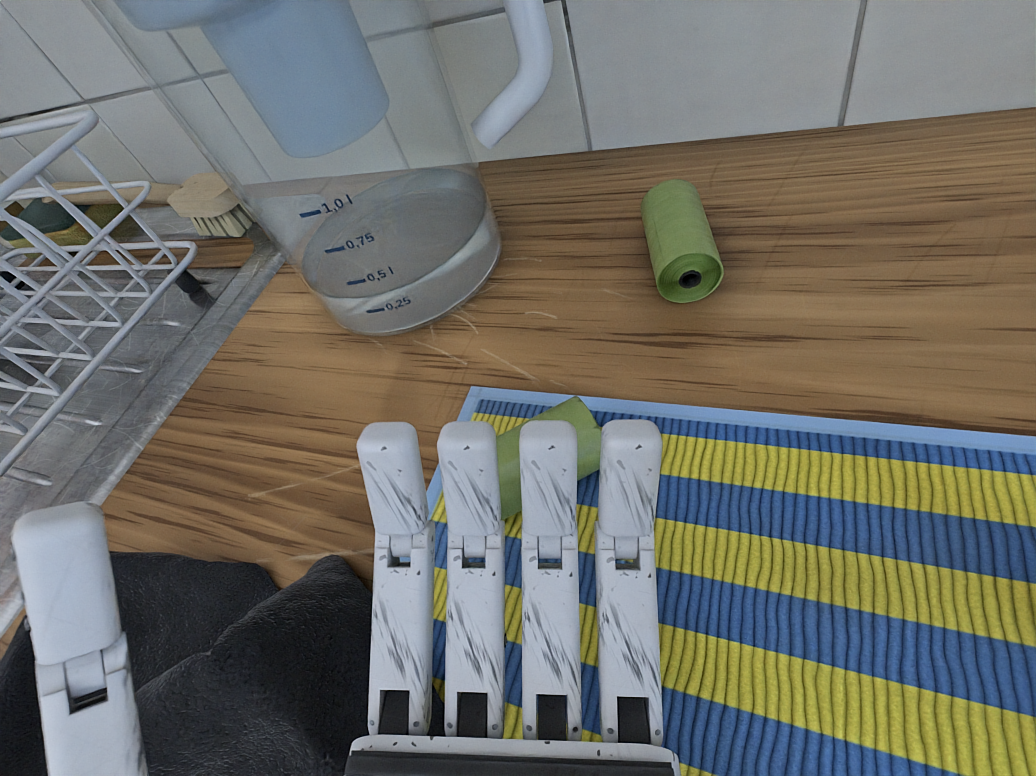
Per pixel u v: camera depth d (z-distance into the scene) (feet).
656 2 0.987
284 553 0.826
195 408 1.101
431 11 1.120
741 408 0.752
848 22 0.926
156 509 0.961
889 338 0.751
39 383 1.221
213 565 0.791
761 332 0.817
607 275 0.986
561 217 1.131
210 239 1.542
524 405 0.850
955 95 0.962
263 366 1.119
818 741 0.511
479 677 0.453
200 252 1.512
